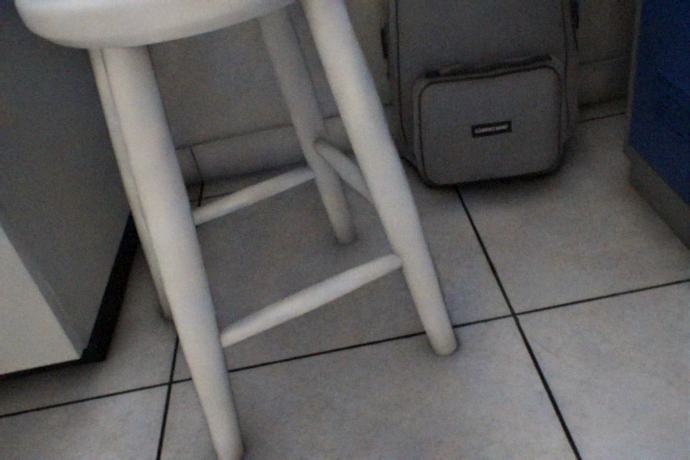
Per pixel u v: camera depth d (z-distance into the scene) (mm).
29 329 689
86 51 922
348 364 732
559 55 882
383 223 627
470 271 822
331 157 739
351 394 696
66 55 848
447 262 844
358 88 546
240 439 649
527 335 720
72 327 719
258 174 1118
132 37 444
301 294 619
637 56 790
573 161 981
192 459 665
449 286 806
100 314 818
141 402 740
